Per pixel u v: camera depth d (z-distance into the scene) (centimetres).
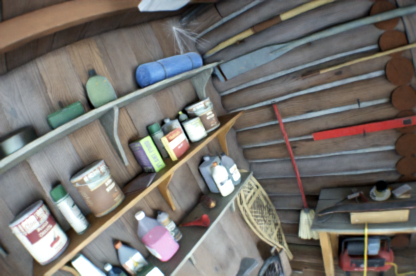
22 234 46.1
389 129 102.6
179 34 140.7
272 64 127.4
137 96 89.4
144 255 97.5
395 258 121.2
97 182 71.0
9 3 30.2
